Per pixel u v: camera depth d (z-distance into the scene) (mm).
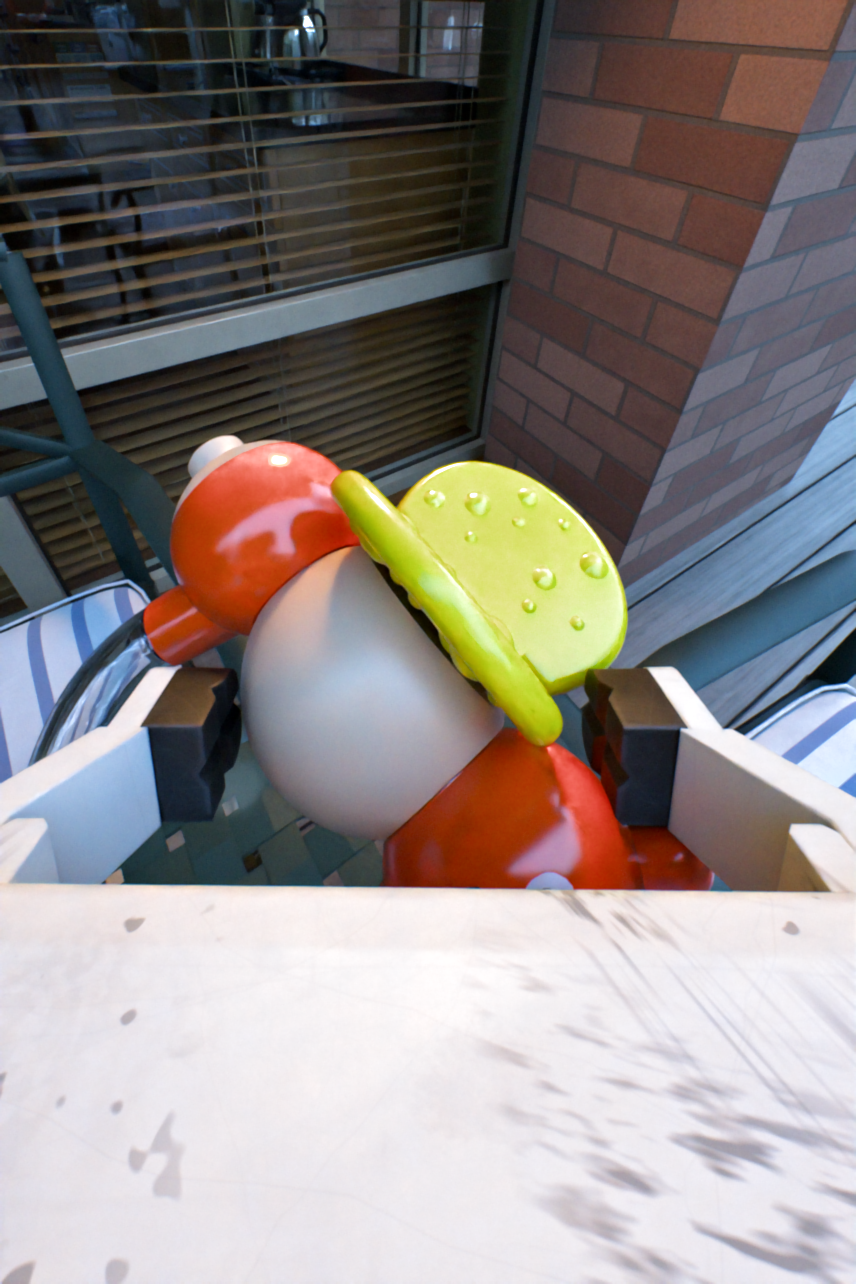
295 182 1280
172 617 115
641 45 838
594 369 1118
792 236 847
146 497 615
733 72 748
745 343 966
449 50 3160
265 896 50
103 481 645
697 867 83
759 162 757
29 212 3130
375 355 1483
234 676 100
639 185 912
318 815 89
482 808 82
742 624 512
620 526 1197
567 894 50
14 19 5582
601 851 80
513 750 90
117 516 769
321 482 112
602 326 1067
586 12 894
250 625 109
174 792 87
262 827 328
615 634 108
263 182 1292
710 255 852
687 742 80
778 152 734
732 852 76
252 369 1335
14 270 615
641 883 83
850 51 672
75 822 75
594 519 1259
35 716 625
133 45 4075
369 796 85
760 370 1070
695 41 775
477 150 1417
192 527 106
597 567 115
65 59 3899
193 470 128
